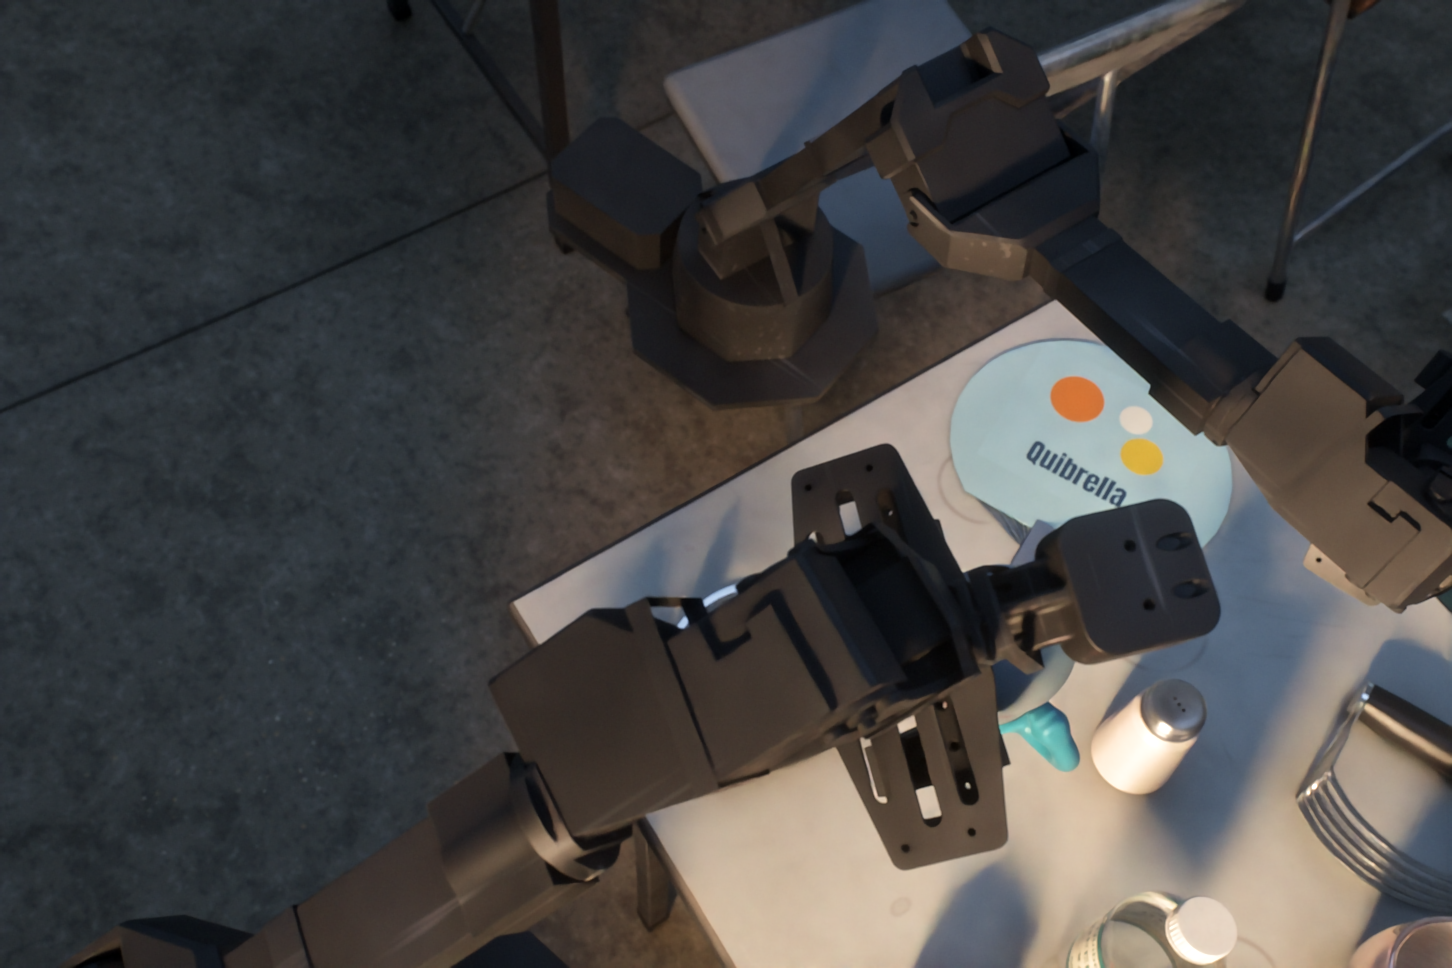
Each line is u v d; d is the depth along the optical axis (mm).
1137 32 1264
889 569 459
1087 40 1252
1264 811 1024
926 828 513
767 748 411
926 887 987
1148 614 471
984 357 1187
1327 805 1029
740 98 1637
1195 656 1075
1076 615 470
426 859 467
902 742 521
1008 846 1003
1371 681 1073
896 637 455
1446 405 748
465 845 455
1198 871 1003
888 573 459
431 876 465
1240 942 983
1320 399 668
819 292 1128
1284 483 683
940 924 977
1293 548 1119
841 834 1000
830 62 1668
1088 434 1155
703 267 1113
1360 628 1092
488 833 451
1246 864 1007
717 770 417
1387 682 1073
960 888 988
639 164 1191
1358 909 998
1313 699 1064
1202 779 1032
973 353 1188
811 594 412
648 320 1176
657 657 426
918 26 1698
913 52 1680
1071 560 472
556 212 1221
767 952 963
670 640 426
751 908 975
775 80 1652
